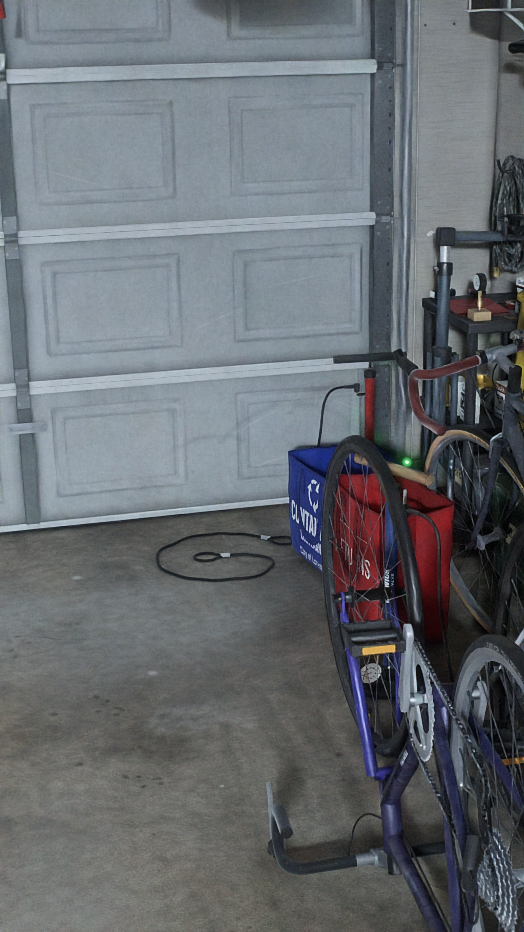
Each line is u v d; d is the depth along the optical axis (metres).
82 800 3.080
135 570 4.377
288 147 4.550
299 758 3.242
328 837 2.923
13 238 4.355
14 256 4.394
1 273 4.452
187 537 4.628
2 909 2.698
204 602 4.126
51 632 3.940
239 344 4.735
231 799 3.075
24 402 4.561
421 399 4.667
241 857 2.858
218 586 4.241
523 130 4.495
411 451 5.041
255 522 4.776
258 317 4.720
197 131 4.458
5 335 4.523
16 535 4.695
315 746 3.295
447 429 3.713
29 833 2.955
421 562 3.698
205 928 2.632
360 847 2.885
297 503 4.322
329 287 4.748
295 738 3.333
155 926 2.640
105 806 3.055
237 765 3.216
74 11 4.239
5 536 4.687
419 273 4.824
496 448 3.422
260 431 4.861
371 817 2.994
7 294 4.480
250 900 2.716
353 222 4.641
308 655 3.769
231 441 4.847
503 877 1.704
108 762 3.239
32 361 4.574
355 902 2.703
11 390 4.539
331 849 2.880
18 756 3.271
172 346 4.675
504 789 3.037
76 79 4.263
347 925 2.633
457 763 2.035
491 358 3.348
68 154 4.380
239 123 4.477
